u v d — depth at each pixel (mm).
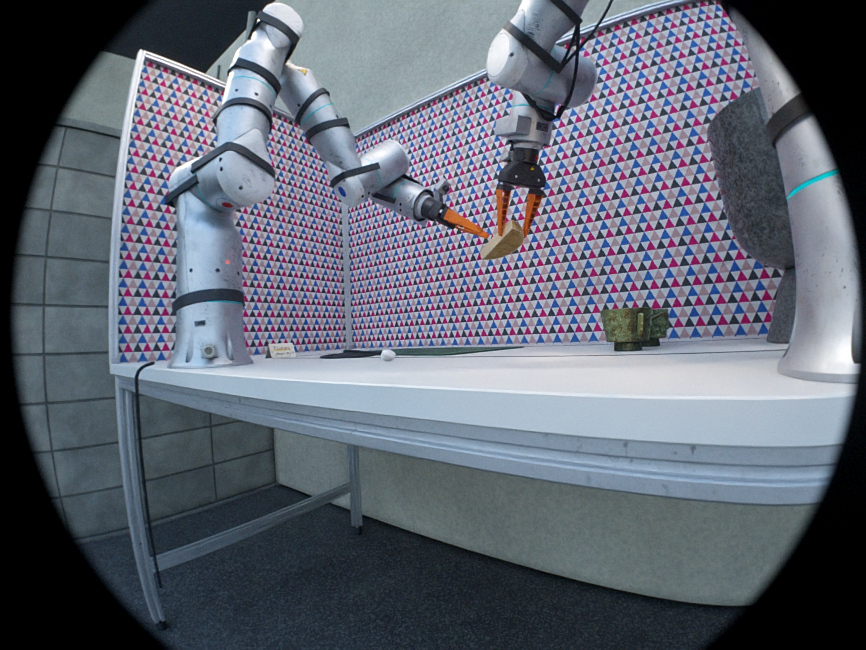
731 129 494
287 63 844
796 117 188
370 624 983
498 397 249
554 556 1164
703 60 857
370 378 360
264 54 716
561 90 676
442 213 950
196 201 676
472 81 1265
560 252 1091
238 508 1763
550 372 338
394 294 1468
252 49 706
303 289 1442
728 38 811
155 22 4576
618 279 997
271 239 1341
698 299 883
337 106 1838
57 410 1277
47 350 1266
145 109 987
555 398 227
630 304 979
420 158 1403
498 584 1149
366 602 1083
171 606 985
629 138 978
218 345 659
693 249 890
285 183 1401
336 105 1843
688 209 896
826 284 186
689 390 201
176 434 1683
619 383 248
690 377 249
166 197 687
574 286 1066
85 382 1385
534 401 234
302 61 2047
